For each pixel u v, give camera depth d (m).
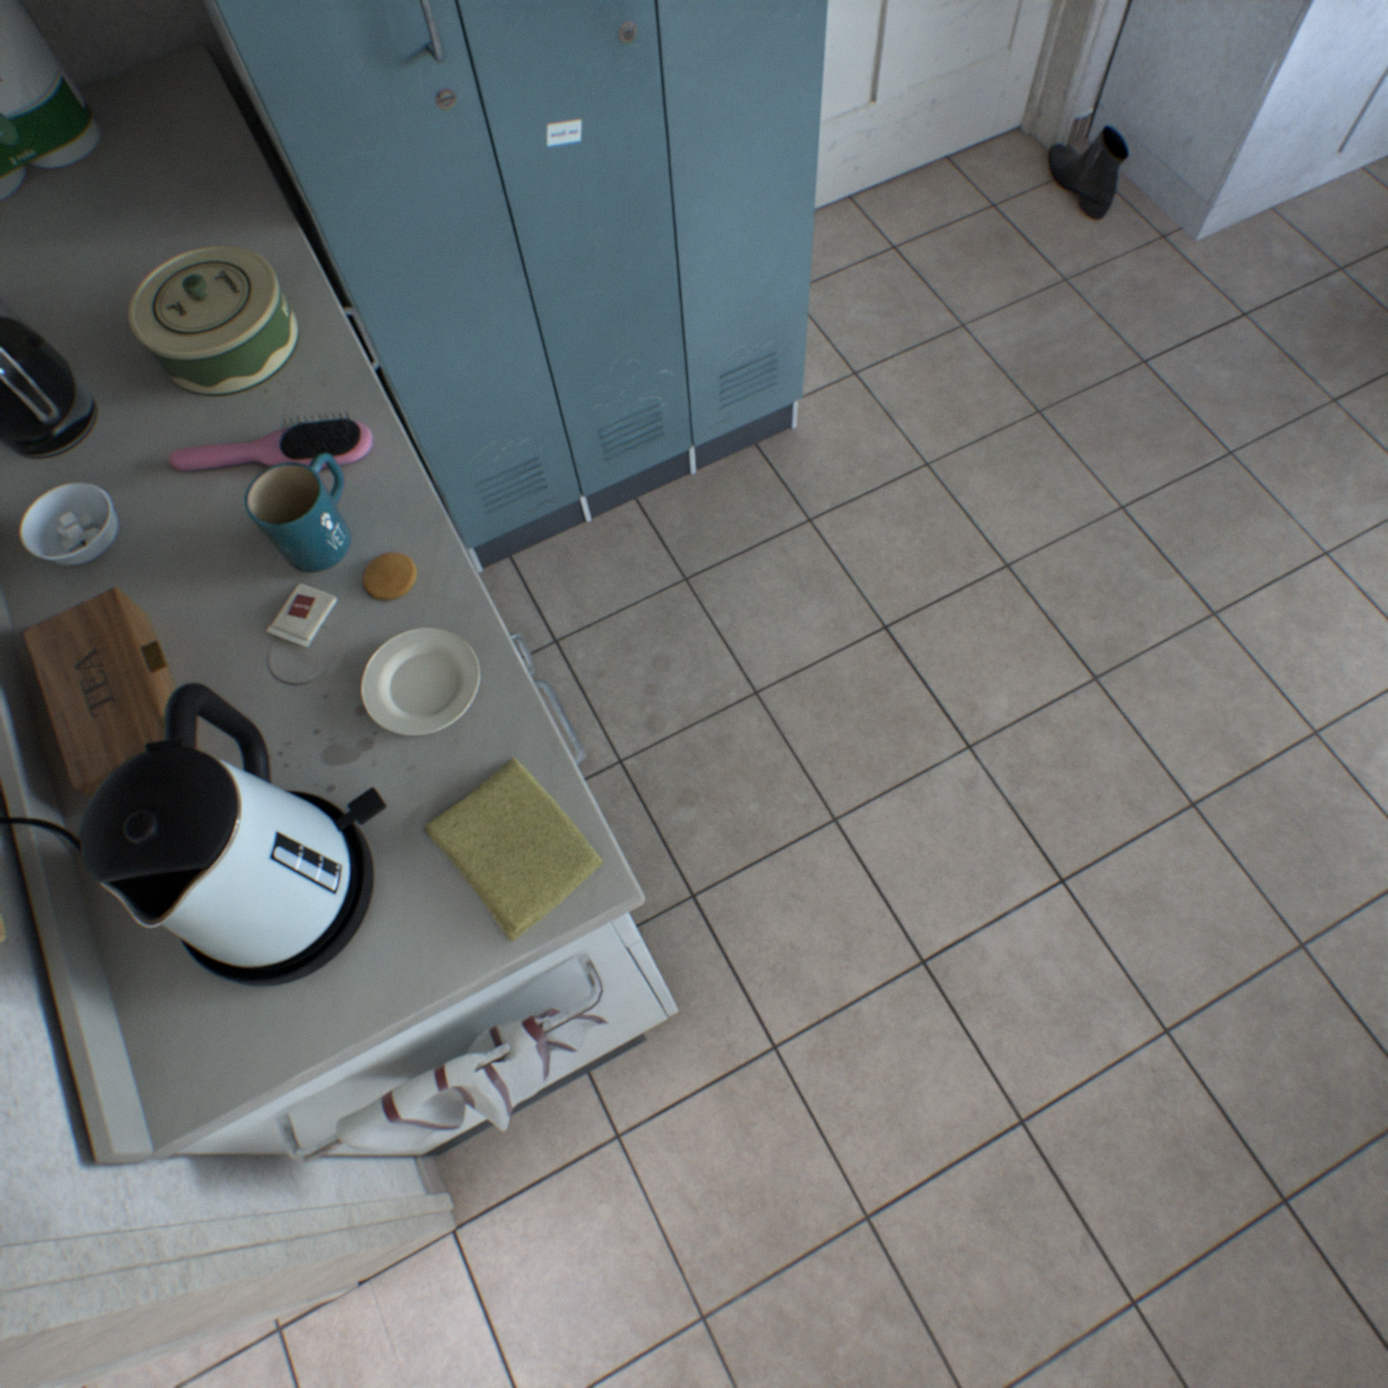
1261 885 1.813
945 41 2.328
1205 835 1.855
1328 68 2.150
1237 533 2.121
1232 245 2.465
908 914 1.814
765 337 1.935
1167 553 2.106
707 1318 1.565
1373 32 2.122
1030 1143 1.652
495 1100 1.033
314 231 1.566
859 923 1.811
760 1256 1.597
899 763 1.934
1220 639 2.020
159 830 0.738
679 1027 1.747
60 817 0.977
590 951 1.032
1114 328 2.365
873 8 2.162
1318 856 1.832
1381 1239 1.577
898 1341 1.543
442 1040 1.038
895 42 2.246
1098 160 2.402
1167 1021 1.723
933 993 1.756
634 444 2.010
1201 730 1.941
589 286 1.621
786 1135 1.670
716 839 1.884
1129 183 2.566
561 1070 1.564
